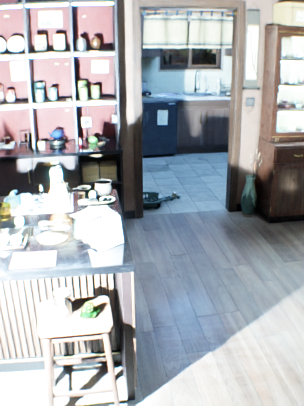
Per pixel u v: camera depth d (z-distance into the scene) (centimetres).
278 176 418.8
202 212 470.6
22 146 390.8
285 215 435.7
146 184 557.1
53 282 229.3
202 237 413.8
